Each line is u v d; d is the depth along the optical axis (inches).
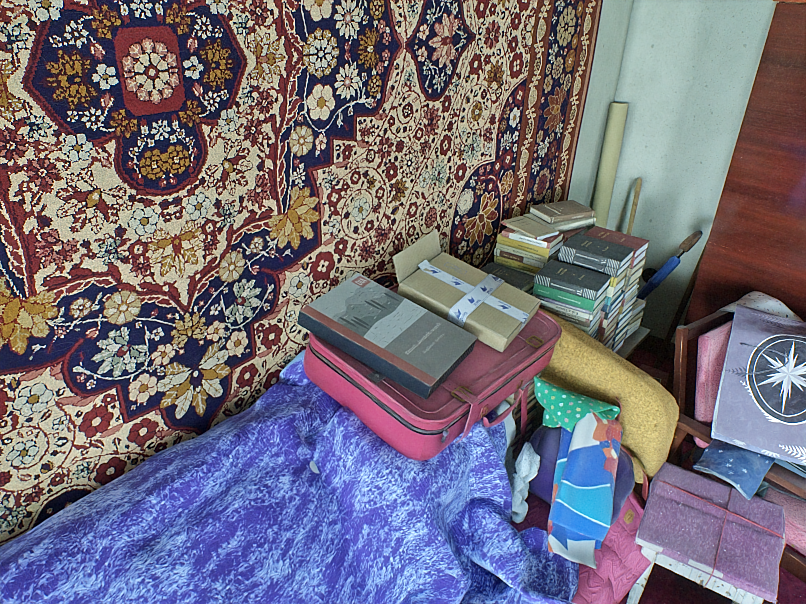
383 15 63.35
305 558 51.65
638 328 100.65
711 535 63.99
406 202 76.38
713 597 79.10
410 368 56.39
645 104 112.89
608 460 65.40
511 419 67.23
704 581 63.25
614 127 114.47
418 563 55.38
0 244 43.23
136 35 45.38
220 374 62.53
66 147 44.44
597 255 81.77
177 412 59.76
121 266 50.67
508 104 86.85
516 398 71.72
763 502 68.04
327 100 61.57
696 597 79.01
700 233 101.74
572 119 104.24
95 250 48.62
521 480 62.67
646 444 69.71
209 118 52.01
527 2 82.19
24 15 39.97
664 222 117.99
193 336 58.31
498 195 93.24
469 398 57.05
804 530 69.09
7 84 40.47
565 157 107.29
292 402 60.97
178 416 60.01
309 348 61.08
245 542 49.78
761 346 71.72
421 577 55.18
